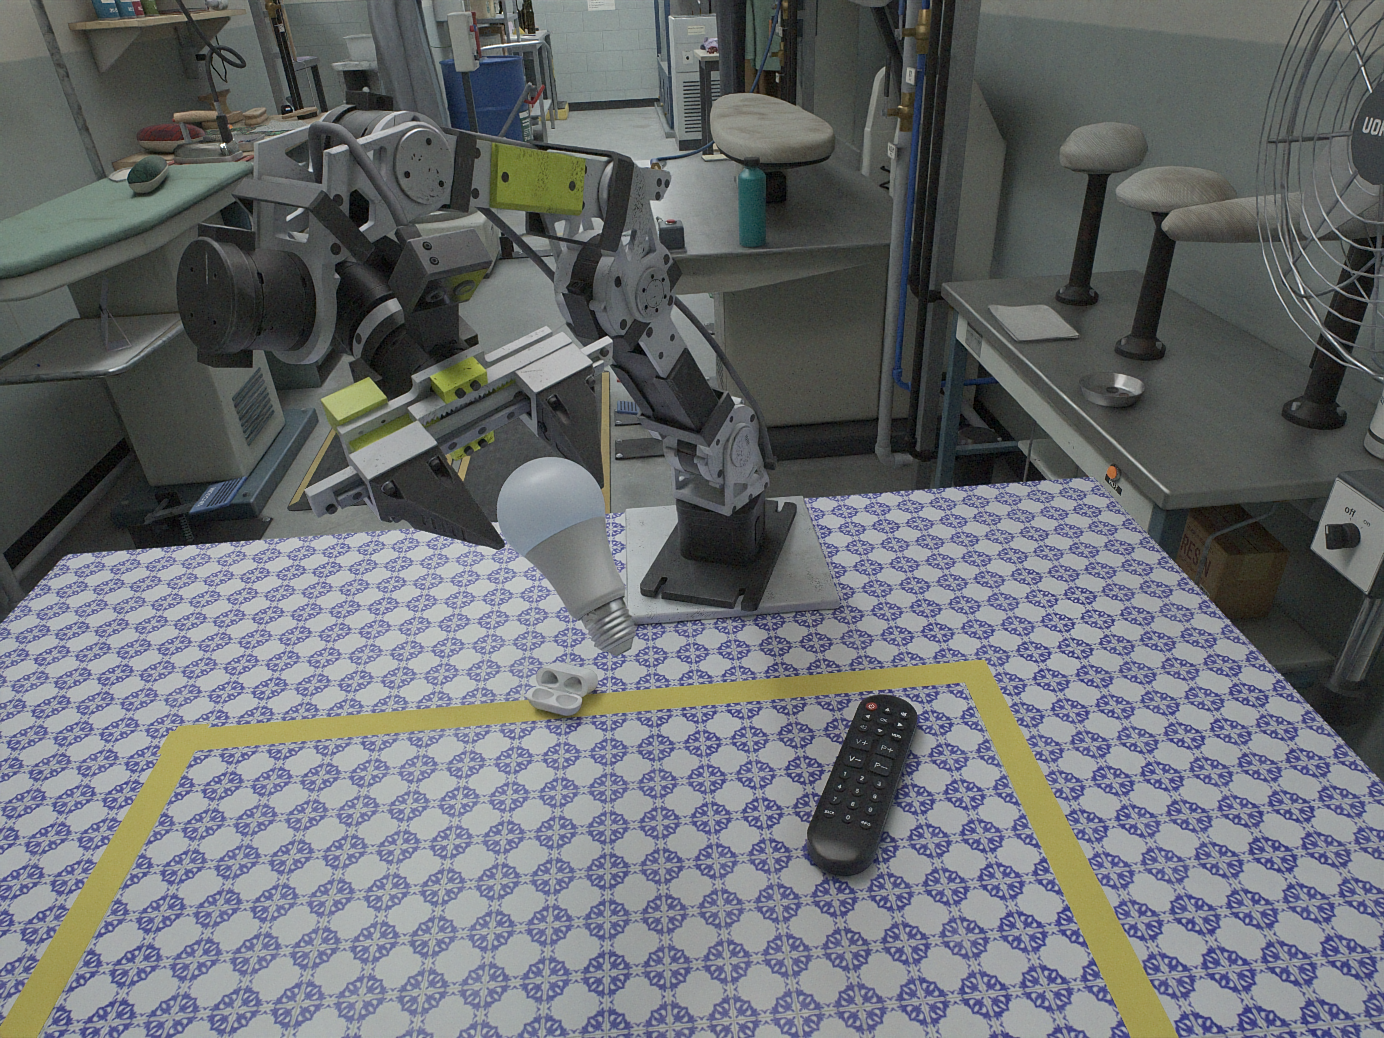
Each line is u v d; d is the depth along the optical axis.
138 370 2.631
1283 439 1.261
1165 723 0.786
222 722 0.835
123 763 0.795
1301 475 1.174
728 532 0.959
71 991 0.615
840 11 3.654
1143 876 0.657
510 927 0.643
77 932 0.653
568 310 0.736
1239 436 1.274
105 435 2.975
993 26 2.706
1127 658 0.860
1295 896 0.639
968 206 2.658
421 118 0.532
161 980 0.619
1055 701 0.814
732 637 0.910
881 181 2.919
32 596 1.024
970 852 0.681
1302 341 1.554
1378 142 0.729
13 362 2.239
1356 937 0.611
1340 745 0.756
